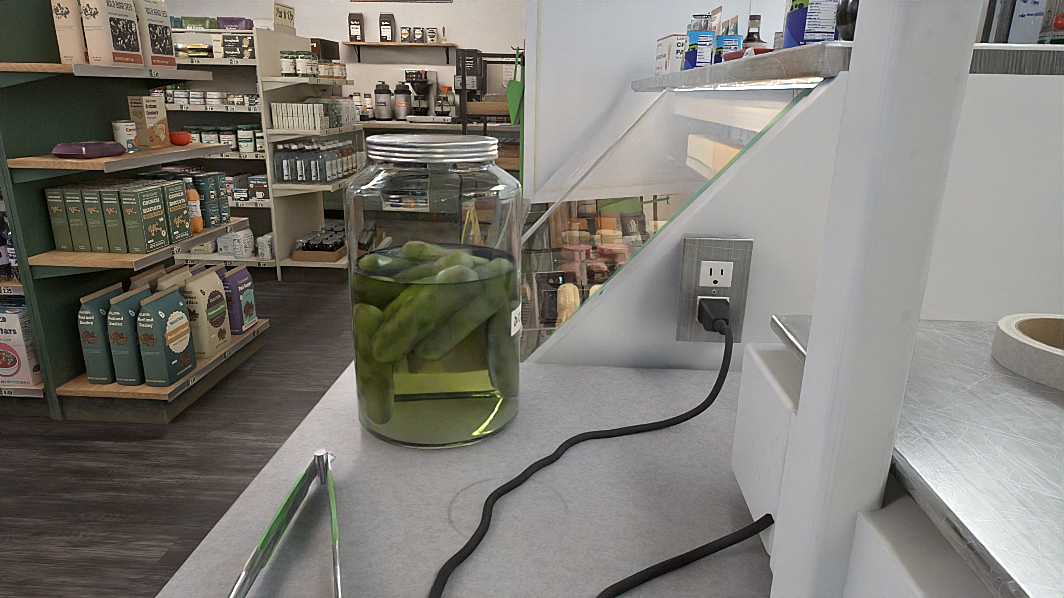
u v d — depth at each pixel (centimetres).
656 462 56.1
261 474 53.1
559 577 42.5
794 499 32.4
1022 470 28.3
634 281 74.5
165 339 242.6
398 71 660.1
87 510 195.5
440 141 53.3
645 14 299.5
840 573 30.4
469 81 612.7
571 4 299.9
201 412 255.5
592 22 301.6
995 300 73.0
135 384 246.5
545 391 69.0
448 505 49.7
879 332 27.0
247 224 305.4
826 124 68.5
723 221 72.0
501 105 382.2
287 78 392.1
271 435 239.7
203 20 434.6
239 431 242.0
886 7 24.5
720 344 76.2
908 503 30.0
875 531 28.0
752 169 70.2
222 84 434.3
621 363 77.5
